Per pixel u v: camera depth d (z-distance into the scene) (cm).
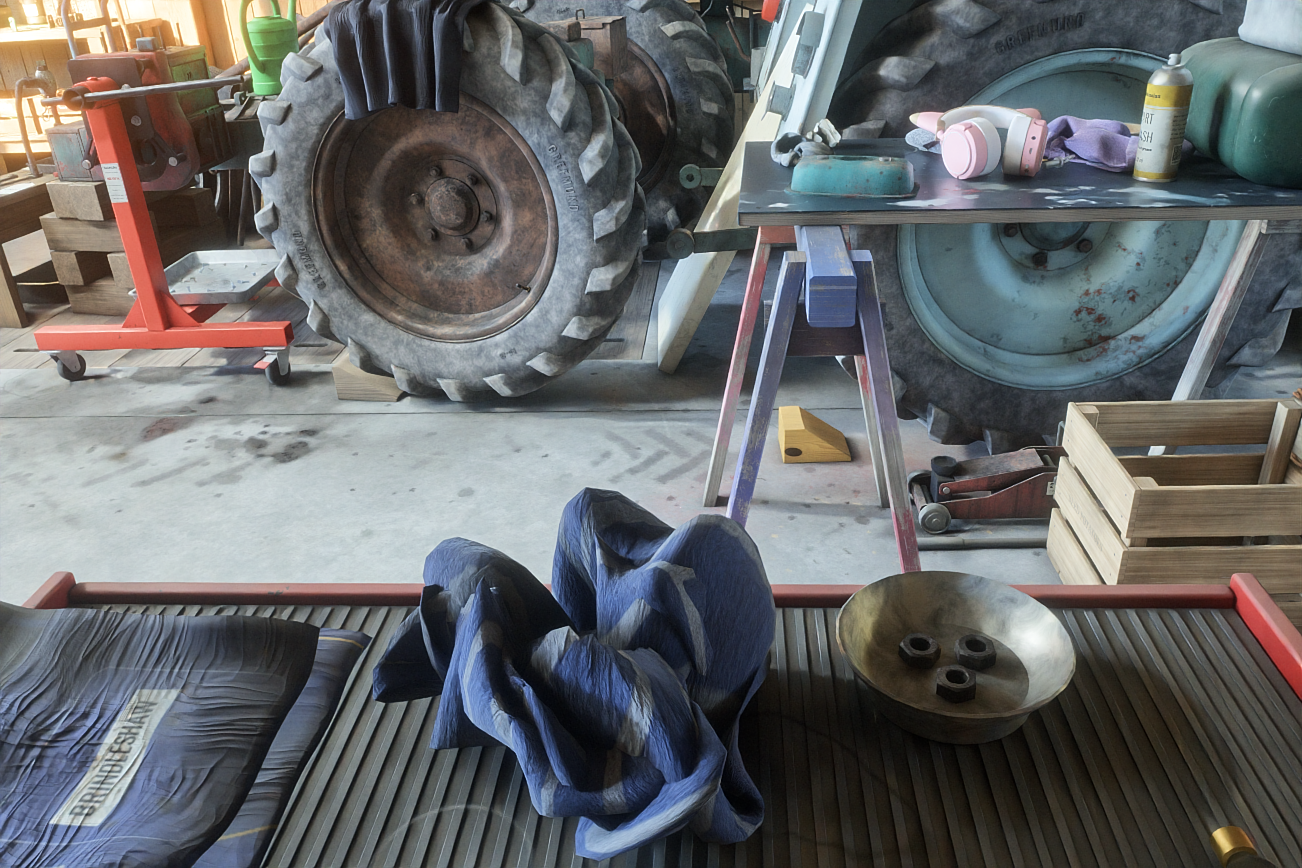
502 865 44.9
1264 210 147.0
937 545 215.4
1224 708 51.6
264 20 327.6
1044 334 238.3
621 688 42.8
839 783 48.2
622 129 252.9
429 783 49.4
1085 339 238.4
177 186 302.1
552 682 44.5
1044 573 207.3
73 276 368.9
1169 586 59.6
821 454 252.1
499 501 242.7
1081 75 212.1
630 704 42.6
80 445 279.6
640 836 40.9
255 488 253.5
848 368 241.5
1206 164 169.7
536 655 44.8
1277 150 148.4
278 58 330.5
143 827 44.5
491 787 48.9
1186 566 174.5
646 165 398.1
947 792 47.4
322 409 294.0
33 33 520.1
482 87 244.7
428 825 46.9
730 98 378.1
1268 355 225.0
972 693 51.0
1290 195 150.3
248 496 250.0
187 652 54.0
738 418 277.2
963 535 221.1
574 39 316.0
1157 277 230.4
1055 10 197.0
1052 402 235.7
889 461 153.1
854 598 55.6
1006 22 198.7
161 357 336.8
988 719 47.2
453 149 265.7
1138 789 47.2
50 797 47.0
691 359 315.6
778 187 167.4
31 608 57.7
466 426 280.0
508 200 266.0
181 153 296.8
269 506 245.2
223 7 571.2
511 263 274.1
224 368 325.4
